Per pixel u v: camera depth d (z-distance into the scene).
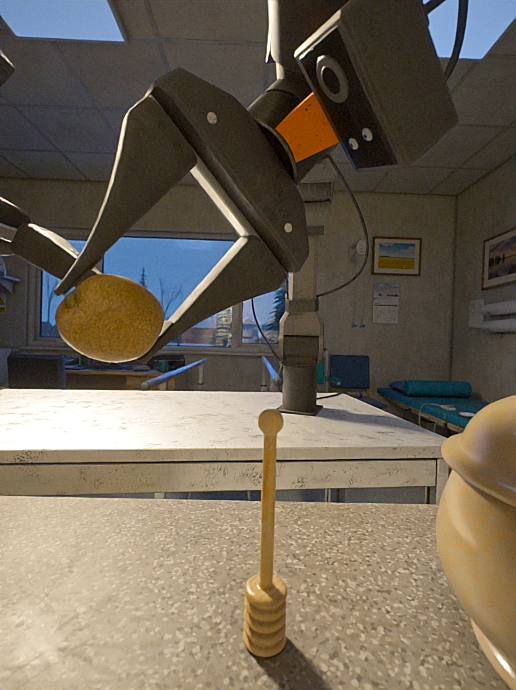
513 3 1.616
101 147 3.012
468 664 0.154
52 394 0.749
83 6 1.695
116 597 0.187
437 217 3.758
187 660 0.151
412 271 3.750
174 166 0.184
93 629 0.166
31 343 3.724
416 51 0.139
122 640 0.160
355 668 0.150
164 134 0.179
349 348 3.755
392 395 3.263
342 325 3.750
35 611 0.176
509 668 0.143
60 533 0.245
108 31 1.830
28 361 2.434
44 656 0.151
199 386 3.248
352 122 0.165
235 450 0.417
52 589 0.191
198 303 0.204
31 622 0.169
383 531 0.261
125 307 0.163
